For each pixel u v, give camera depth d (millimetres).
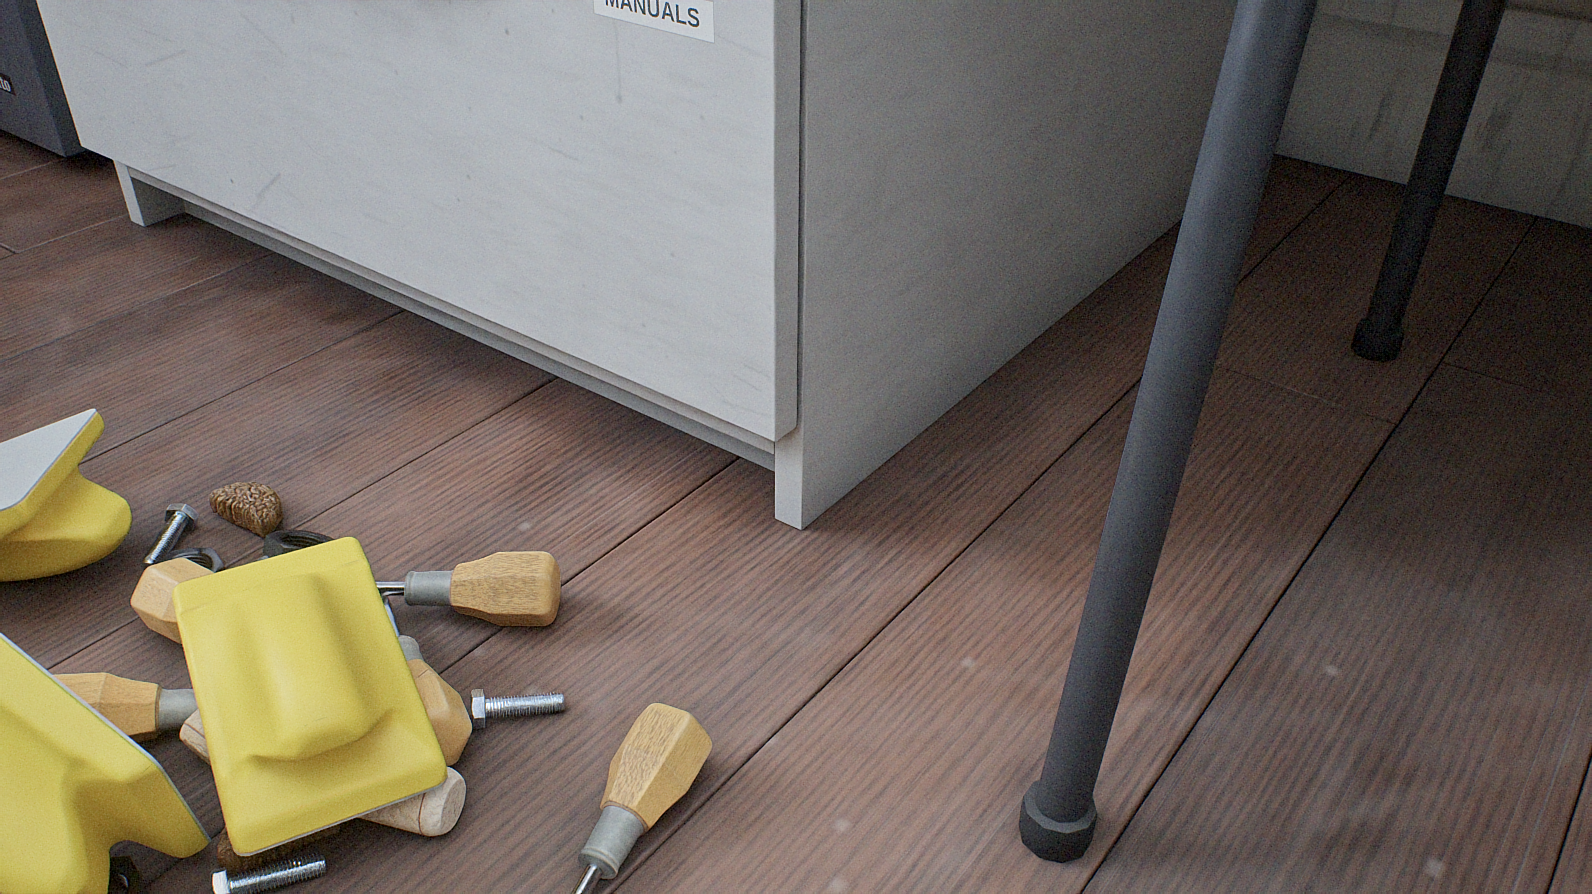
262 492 612
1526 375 737
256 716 430
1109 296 811
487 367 734
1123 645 417
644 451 667
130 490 635
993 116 627
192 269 829
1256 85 331
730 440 662
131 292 803
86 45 778
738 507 628
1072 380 728
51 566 564
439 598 550
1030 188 688
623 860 450
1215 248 352
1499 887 453
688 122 516
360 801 437
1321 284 827
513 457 661
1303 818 477
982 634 557
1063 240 749
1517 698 528
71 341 753
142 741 502
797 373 568
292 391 711
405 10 588
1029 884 452
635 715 516
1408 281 720
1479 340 770
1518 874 457
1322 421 697
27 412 691
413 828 457
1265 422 695
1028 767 496
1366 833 471
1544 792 488
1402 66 926
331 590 490
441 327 771
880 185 564
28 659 412
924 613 567
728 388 572
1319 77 963
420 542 604
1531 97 887
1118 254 829
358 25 613
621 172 551
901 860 460
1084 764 441
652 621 561
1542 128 891
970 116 608
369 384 718
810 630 557
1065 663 543
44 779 402
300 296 801
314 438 674
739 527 616
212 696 455
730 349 560
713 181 522
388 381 721
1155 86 782
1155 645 552
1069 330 775
